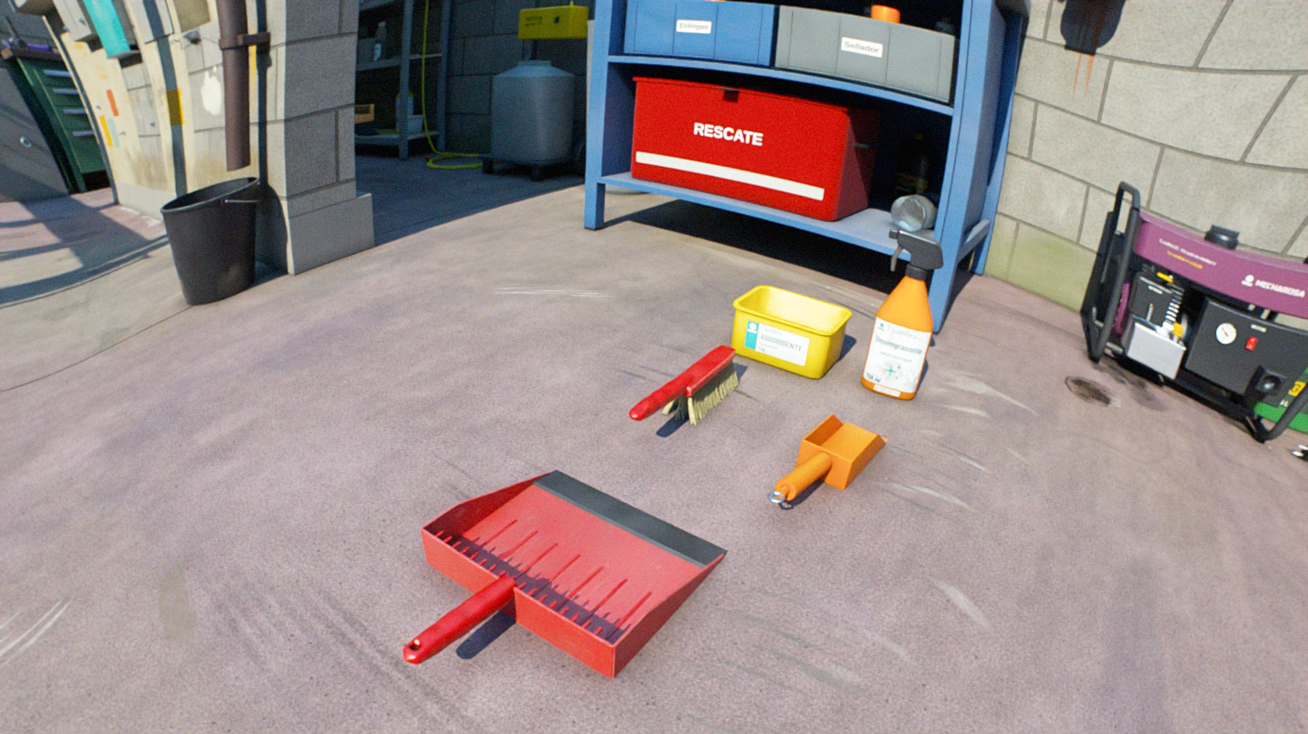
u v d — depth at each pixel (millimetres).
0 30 2917
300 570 646
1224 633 604
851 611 660
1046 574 711
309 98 1193
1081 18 1209
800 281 1496
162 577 598
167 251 1687
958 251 1205
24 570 558
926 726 538
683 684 577
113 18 1564
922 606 668
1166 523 805
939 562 727
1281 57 1034
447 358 1064
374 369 1022
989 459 920
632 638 577
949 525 785
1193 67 1119
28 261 1718
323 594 623
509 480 807
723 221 1902
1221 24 1063
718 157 1461
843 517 789
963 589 690
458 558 632
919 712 552
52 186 3029
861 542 752
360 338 1117
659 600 656
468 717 527
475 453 849
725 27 1279
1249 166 1135
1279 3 1006
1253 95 1080
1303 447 1025
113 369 1001
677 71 1672
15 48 2684
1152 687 545
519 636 609
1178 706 518
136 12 1489
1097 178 1409
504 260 1488
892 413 1011
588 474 829
